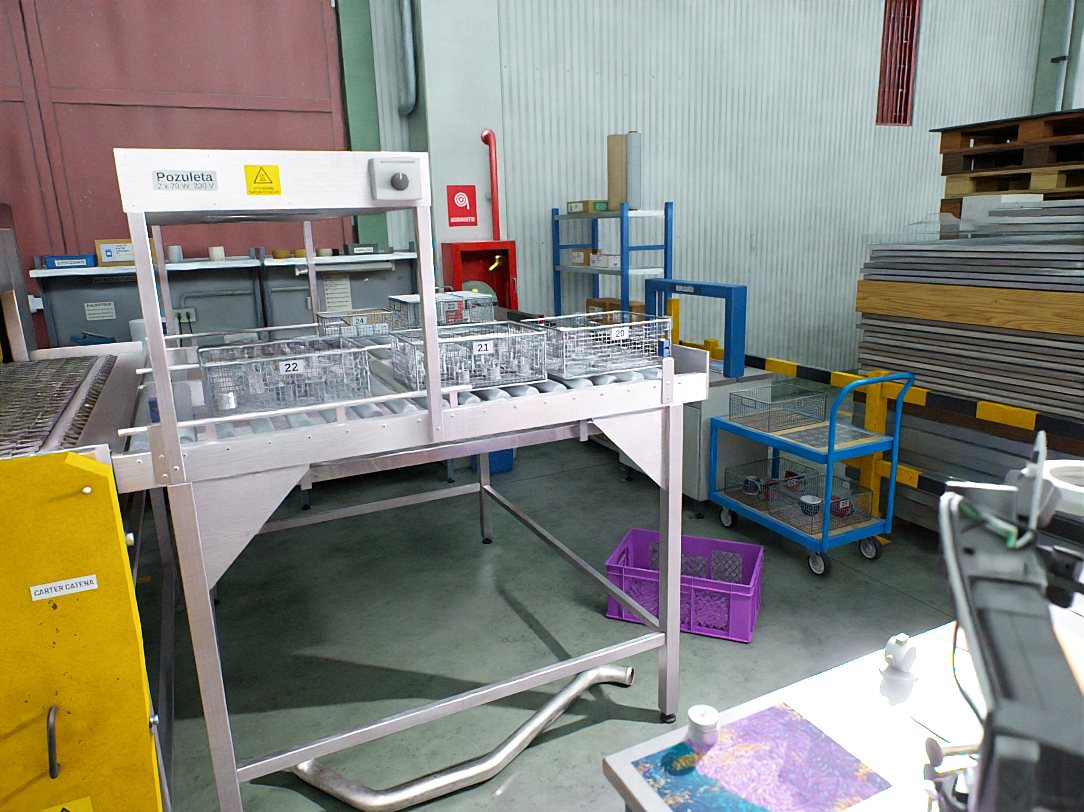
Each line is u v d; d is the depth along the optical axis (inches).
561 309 225.13
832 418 125.45
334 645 118.11
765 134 245.45
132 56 167.25
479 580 138.28
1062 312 114.97
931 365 137.32
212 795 87.25
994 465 129.18
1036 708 19.46
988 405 121.44
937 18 268.56
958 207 192.13
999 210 127.58
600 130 218.69
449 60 179.63
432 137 181.60
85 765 60.12
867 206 272.26
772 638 116.03
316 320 131.45
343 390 82.16
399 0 186.76
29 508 54.68
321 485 193.18
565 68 209.94
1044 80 296.04
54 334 166.49
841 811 38.09
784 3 237.91
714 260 246.83
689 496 163.42
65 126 164.45
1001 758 18.30
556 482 189.63
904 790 39.36
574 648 115.07
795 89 246.88
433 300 69.93
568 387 87.06
